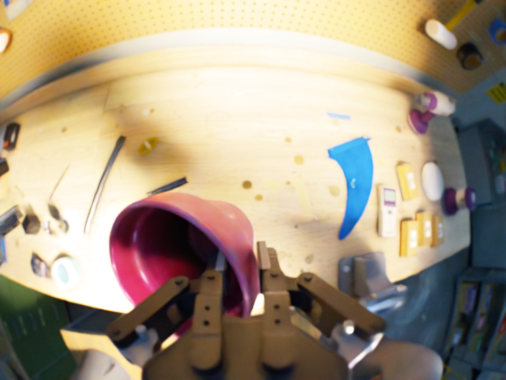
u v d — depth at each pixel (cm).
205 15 38.5
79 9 22.9
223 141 55.4
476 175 90.2
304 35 49.4
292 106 59.6
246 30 47.6
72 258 44.0
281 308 8.4
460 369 100.2
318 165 57.5
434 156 65.7
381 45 46.0
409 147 63.9
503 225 111.5
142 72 55.0
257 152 56.0
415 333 142.5
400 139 63.7
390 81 63.1
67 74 45.1
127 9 30.1
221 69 59.1
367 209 57.4
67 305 110.3
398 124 64.8
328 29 43.7
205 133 55.1
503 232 110.2
